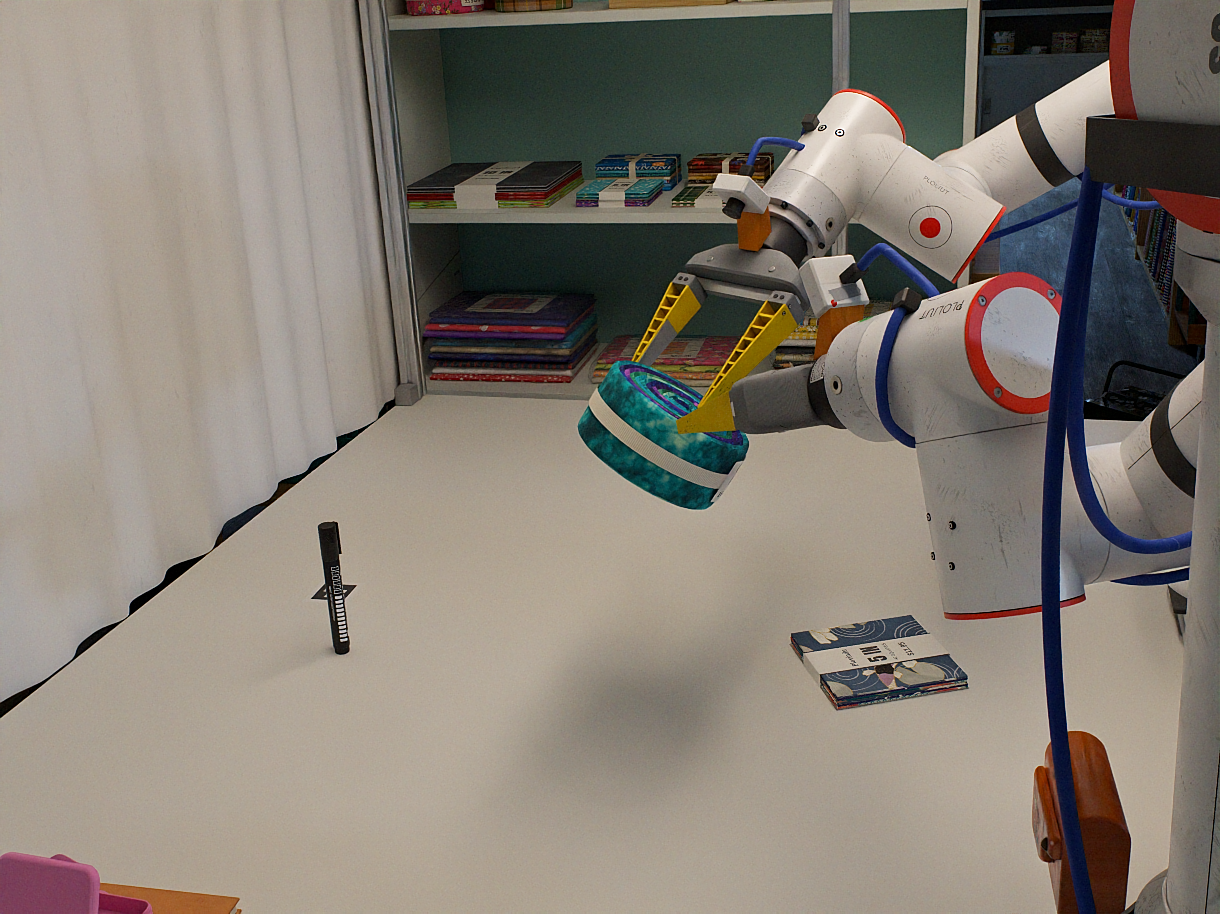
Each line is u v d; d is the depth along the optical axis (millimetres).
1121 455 785
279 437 1811
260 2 1698
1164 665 1265
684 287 1209
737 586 1463
